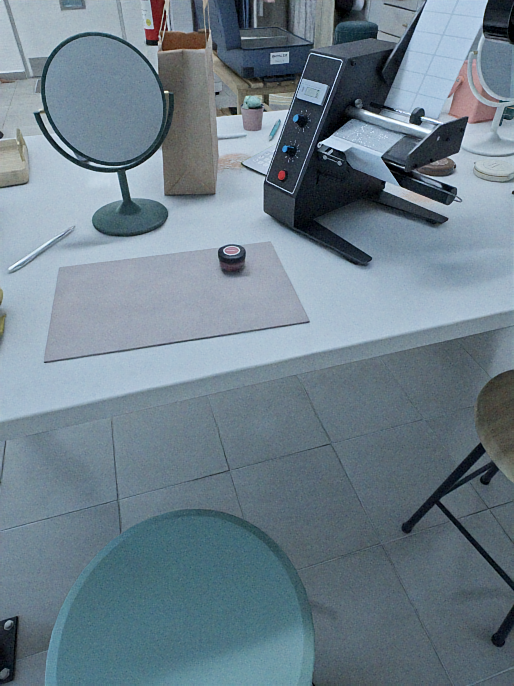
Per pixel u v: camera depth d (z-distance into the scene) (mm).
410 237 693
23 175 837
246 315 554
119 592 610
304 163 650
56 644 567
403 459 1289
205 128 736
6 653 949
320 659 941
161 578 623
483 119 1080
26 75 4524
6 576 1067
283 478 1248
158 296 584
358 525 1149
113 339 525
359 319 551
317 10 4432
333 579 1055
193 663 552
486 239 686
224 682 537
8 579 1062
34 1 4185
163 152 756
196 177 786
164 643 568
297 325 544
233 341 525
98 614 591
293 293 586
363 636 971
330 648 955
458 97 1087
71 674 543
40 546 1118
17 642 969
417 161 554
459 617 996
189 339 524
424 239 688
